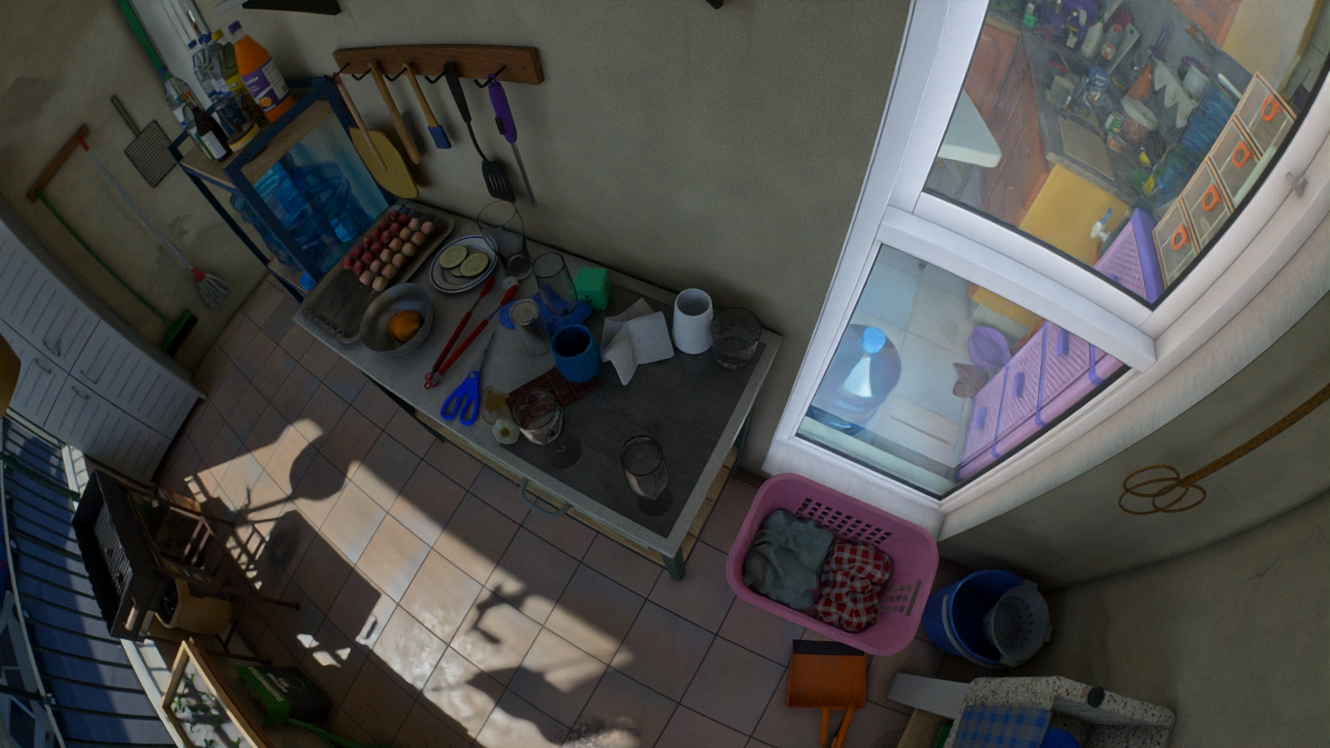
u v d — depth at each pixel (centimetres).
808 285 76.7
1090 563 95.5
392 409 185.4
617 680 134.7
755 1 42.2
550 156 80.5
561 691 133.5
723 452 80.1
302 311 100.0
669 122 62.7
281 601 138.3
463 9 58.2
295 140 85.4
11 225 66.6
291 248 97.0
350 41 73.3
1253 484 42.7
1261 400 34.4
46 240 96.0
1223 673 38.7
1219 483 49.2
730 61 50.3
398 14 63.1
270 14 72.6
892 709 122.3
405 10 61.8
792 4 40.6
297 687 120.6
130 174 131.2
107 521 90.4
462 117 75.3
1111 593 90.2
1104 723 62.3
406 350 88.5
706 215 75.2
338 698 130.2
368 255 104.9
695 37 49.4
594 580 150.5
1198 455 49.7
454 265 101.7
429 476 170.7
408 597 149.2
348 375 195.3
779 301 83.9
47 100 67.7
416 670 136.7
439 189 108.7
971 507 122.2
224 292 207.7
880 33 38.6
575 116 69.6
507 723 128.4
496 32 60.4
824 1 38.7
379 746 118.7
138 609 75.1
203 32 85.9
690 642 139.3
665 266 92.3
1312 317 21.6
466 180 99.7
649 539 74.1
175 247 172.8
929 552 122.4
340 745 112.8
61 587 68.6
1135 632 73.2
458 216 113.1
